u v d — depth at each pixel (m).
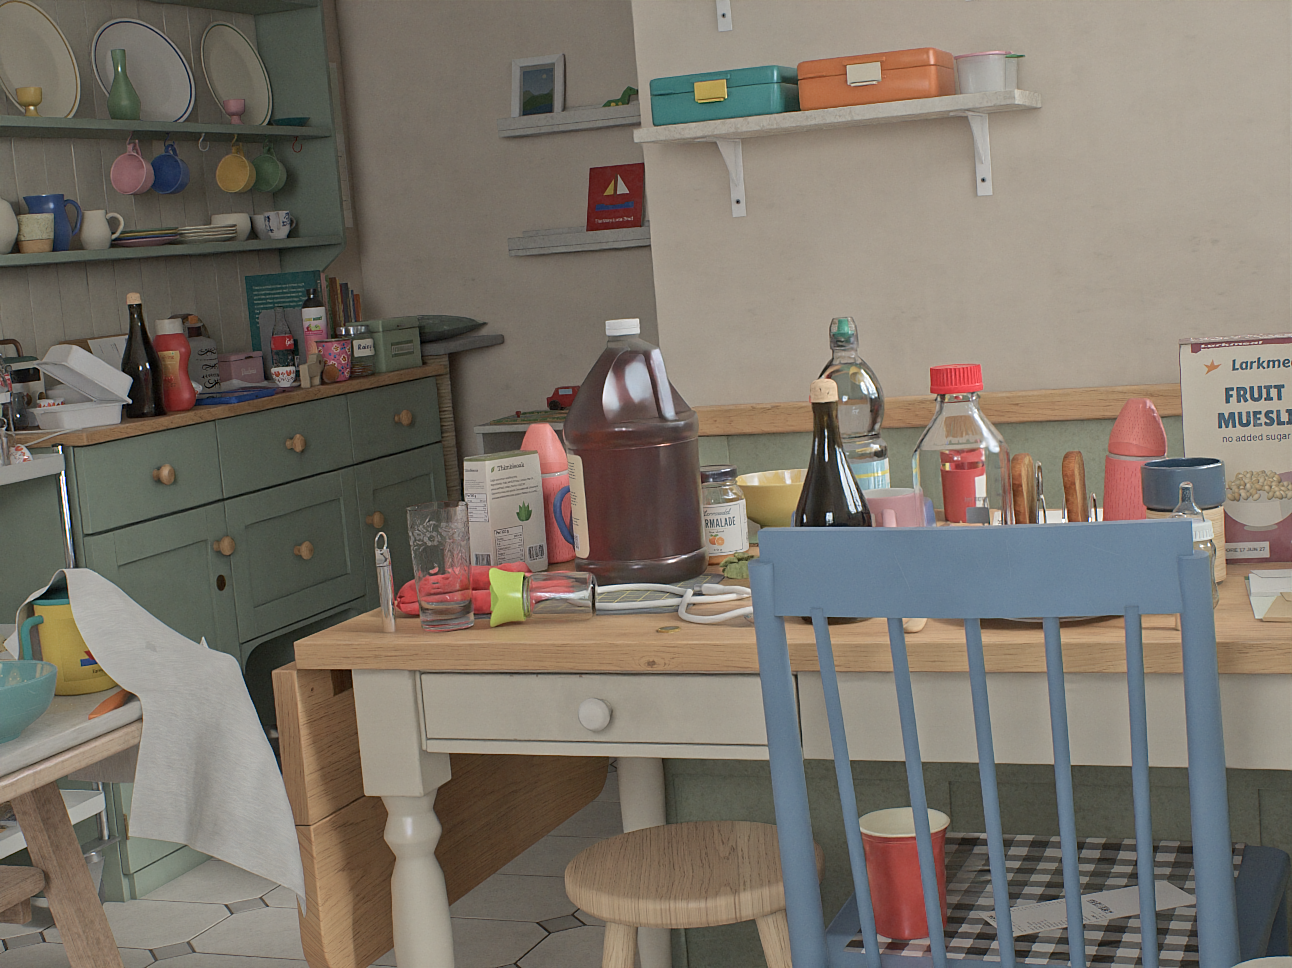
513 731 2.084
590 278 5.121
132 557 3.729
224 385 4.531
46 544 3.656
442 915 2.175
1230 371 2.077
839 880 2.772
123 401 3.754
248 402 4.068
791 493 2.509
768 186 3.041
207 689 1.794
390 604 2.115
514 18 5.096
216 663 1.825
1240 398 2.078
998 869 1.758
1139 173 2.835
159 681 1.755
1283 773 2.521
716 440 3.100
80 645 1.808
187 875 3.846
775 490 2.509
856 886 1.815
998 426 2.939
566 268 5.142
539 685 2.065
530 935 3.350
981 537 1.669
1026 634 1.846
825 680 1.760
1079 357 2.904
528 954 3.261
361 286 5.360
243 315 4.800
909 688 1.738
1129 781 2.595
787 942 2.145
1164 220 2.832
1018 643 1.821
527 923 3.411
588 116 4.945
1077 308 2.895
